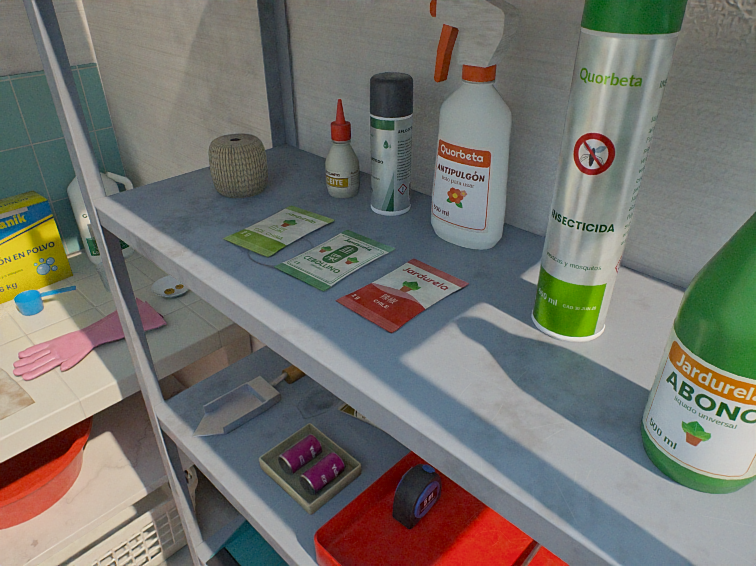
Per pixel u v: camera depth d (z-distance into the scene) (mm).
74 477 1365
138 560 1545
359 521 770
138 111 1343
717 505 356
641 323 519
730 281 306
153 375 940
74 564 1361
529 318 527
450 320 524
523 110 633
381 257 625
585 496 362
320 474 800
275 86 903
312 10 805
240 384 1009
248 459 866
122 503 1333
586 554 336
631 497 361
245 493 814
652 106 392
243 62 970
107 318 1274
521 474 376
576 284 466
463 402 434
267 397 952
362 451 878
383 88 635
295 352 500
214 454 874
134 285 1403
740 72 477
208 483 1864
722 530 341
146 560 1634
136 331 886
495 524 767
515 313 534
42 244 1359
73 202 1390
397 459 865
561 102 598
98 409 1100
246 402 964
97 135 1456
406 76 646
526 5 584
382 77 642
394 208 710
